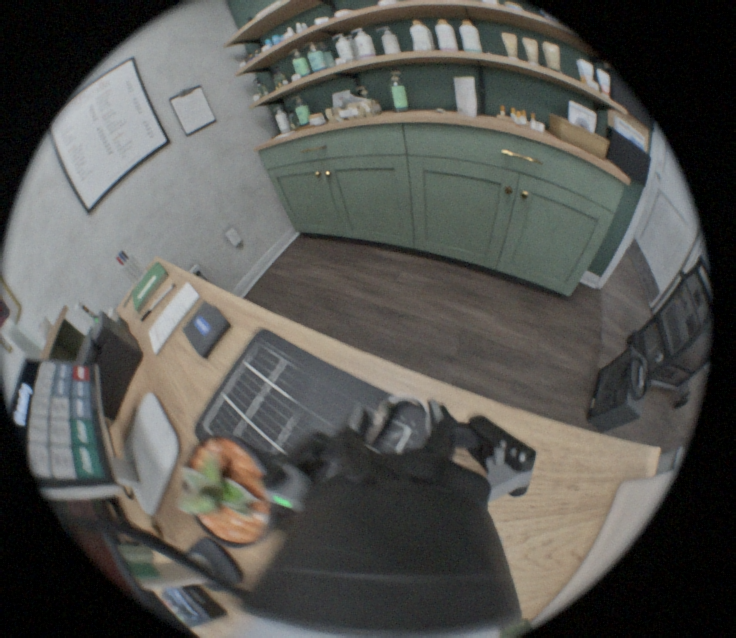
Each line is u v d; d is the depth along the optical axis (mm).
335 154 946
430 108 741
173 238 940
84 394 116
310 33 381
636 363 352
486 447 89
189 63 364
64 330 297
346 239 1580
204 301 323
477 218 881
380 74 659
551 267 805
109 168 403
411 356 997
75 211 320
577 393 644
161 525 123
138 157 527
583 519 56
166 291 414
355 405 193
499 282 1099
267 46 450
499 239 888
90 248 485
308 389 212
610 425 412
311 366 226
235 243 1311
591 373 654
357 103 676
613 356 626
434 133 646
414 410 179
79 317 494
